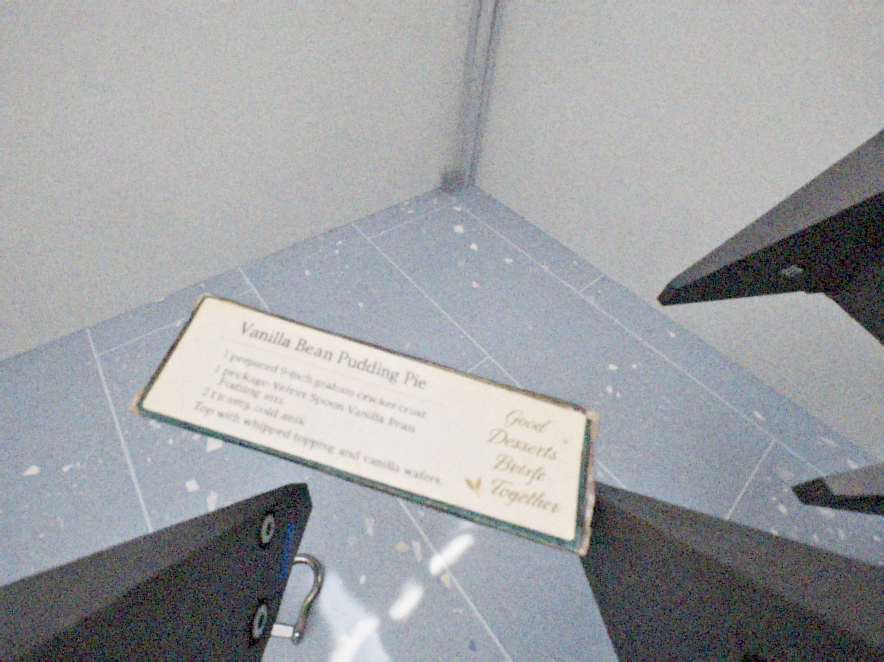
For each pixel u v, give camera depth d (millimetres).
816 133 413
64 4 356
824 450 522
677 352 615
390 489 79
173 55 429
